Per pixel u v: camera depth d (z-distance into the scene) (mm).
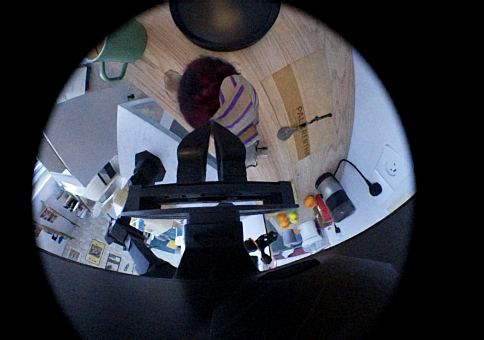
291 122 166
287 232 720
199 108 99
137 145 338
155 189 62
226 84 76
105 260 1402
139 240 164
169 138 340
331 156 208
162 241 2967
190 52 75
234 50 74
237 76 75
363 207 166
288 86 110
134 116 237
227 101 88
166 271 94
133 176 337
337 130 143
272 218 556
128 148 339
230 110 94
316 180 300
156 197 65
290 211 476
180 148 61
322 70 60
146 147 355
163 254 2951
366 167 119
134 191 59
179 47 64
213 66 72
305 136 184
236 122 116
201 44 60
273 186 73
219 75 75
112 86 333
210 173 498
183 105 103
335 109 108
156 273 84
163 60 76
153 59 69
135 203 57
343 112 102
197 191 65
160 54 65
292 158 242
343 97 78
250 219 1534
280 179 316
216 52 79
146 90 112
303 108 135
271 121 177
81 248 937
